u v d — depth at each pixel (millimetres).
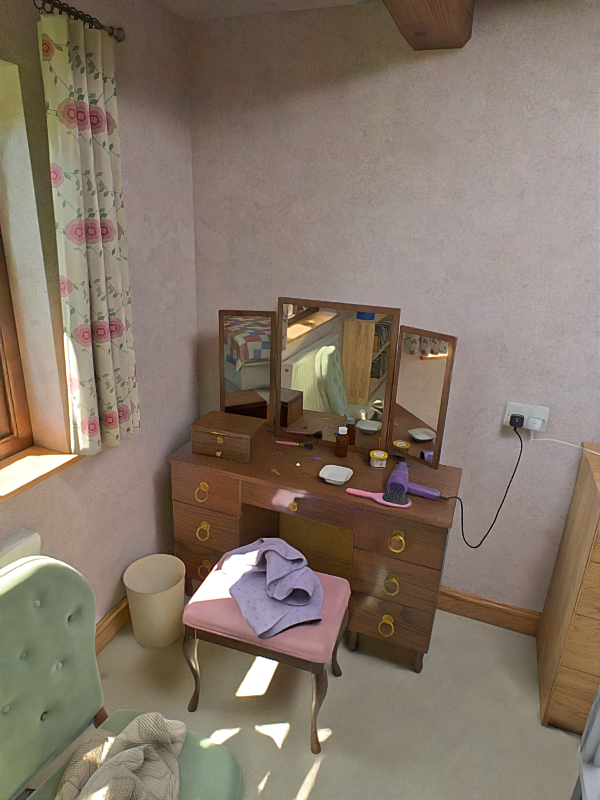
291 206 2007
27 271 1536
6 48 1296
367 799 1547
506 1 1566
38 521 1643
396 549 1802
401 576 1829
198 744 1346
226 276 2206
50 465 1635
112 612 2070
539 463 1960
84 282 1443
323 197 1951
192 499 2087
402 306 1968
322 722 1776
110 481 1944
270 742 1703
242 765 1629
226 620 1617
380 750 1691
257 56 1882
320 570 2489
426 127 1750
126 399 1677
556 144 1630
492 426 1983
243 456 2018
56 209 1380
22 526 1586
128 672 1939
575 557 1710
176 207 2056
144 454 2119
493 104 1659
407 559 1798
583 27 1518
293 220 2021
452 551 2213
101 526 1937
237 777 1285
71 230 1390
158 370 2117
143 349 2003
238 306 2229
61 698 1296
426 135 1758
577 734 1768
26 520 1597
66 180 1349
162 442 2228
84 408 1560
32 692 1229
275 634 1567
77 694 1338
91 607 1393
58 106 1294
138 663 1978
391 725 1775
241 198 2073
